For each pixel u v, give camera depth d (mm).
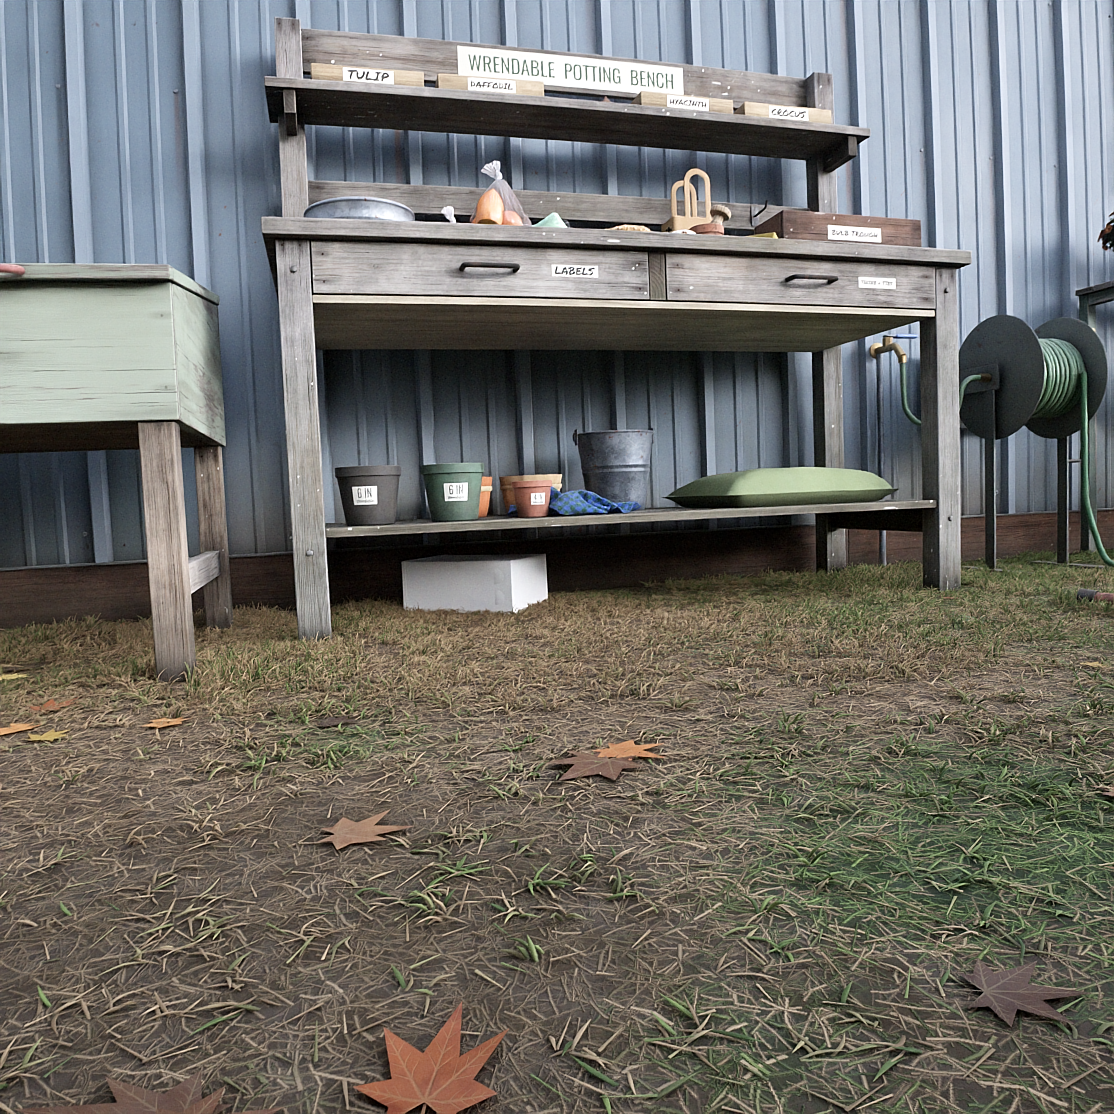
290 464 1777
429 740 1054
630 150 2630
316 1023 475
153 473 1443
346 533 1826
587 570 2662
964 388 2596
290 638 1874
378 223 1766
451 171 2485
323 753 1001
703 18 2667
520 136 2445
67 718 1228
